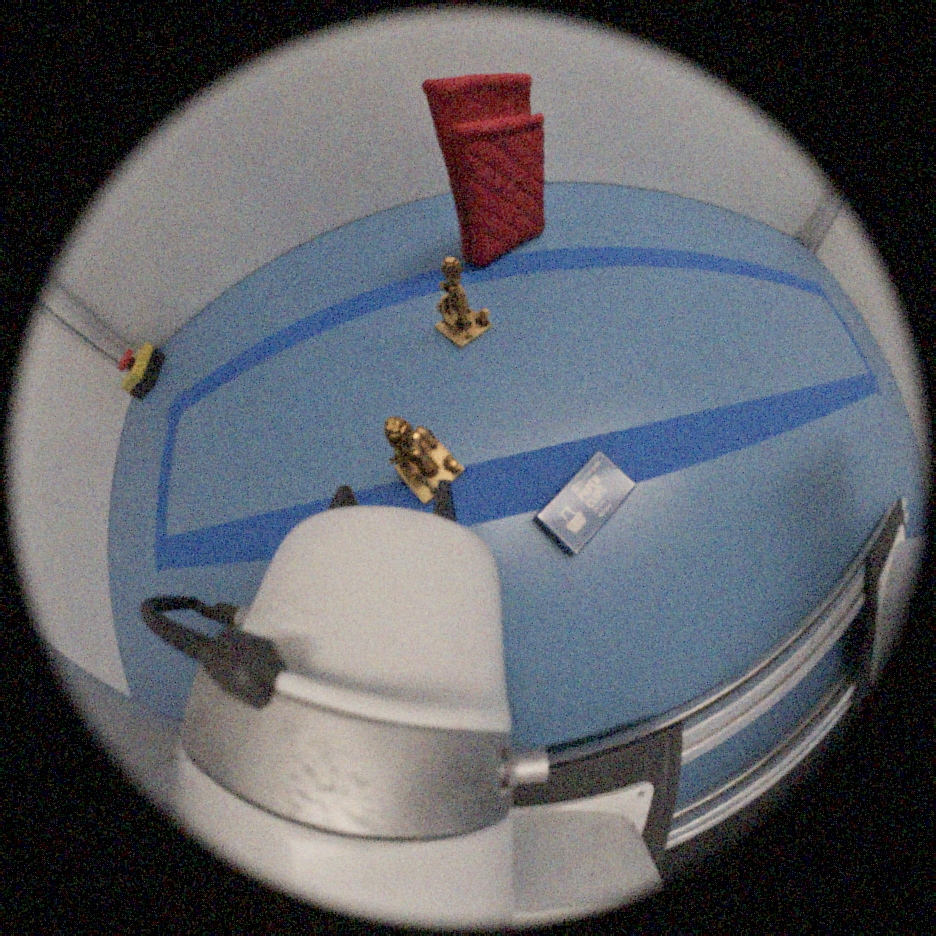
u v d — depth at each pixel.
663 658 0.125
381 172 0.233
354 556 0.063
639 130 0.162
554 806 0.075
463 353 0.196
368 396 0.197
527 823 0.065
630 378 0.176
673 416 0.165
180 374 0.268
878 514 0.090
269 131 0.117
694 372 0.171
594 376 0.179
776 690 0.074
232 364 0.241
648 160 0.210
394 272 0.236
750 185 0.172
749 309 0.181
